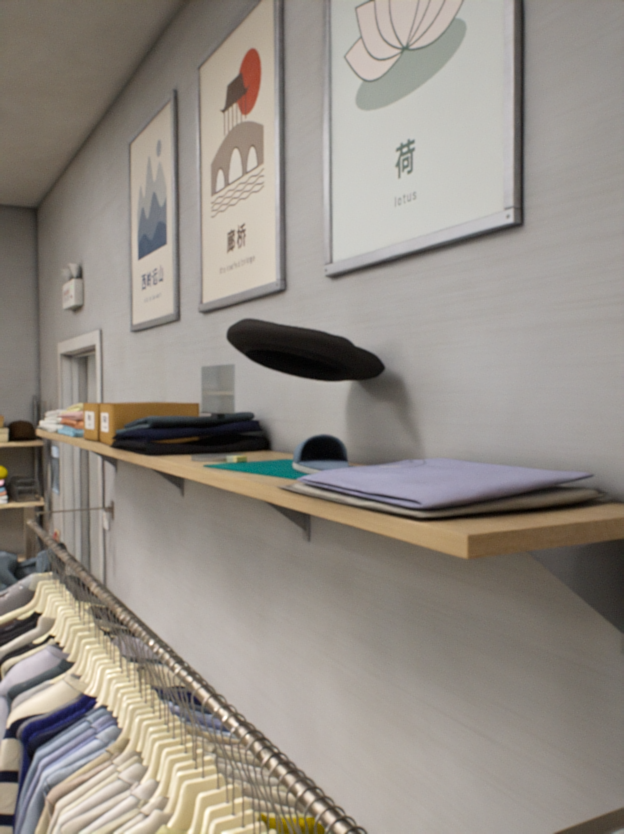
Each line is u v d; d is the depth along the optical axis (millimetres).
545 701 1055
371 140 1397
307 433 1659
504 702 1128
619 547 910
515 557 1101
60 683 1864
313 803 933
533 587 1070
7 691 2003
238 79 1931
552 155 1022
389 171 1348
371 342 1425
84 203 3589
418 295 1293
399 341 1345
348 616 1521
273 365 1390
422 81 1258
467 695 1202
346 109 1472
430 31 1237
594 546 890
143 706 1613
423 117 1258
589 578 887
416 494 837
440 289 1240
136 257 2796
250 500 1940
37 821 1551
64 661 2066
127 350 2964
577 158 985
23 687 2016
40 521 4873
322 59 1566
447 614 1242
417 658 1318
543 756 1060
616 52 928
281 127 1721
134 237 2814
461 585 1209
